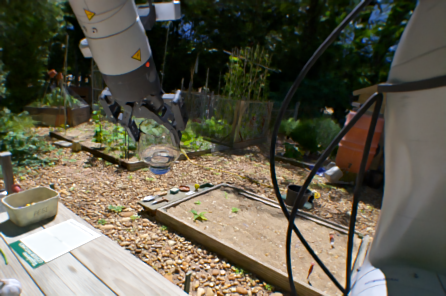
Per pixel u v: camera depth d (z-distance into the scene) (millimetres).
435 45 135
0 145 3631
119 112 449
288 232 223
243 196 2986
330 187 3887
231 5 10202
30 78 6737
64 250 696
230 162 4588
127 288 601
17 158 3417
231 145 5708
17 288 515
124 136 3615
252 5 10539
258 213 2585
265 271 1793
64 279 602
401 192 185
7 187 1571
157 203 2512
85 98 10240
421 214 181
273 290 1740
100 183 3061
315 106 9089
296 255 1988
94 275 635
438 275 187
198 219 2357
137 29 294
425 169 159
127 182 3188
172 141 450
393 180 188
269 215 2586
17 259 650
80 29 9978
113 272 644
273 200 2882
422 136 148
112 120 443
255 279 1800
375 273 207
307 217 2599
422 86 137
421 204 176
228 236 2117
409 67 144
